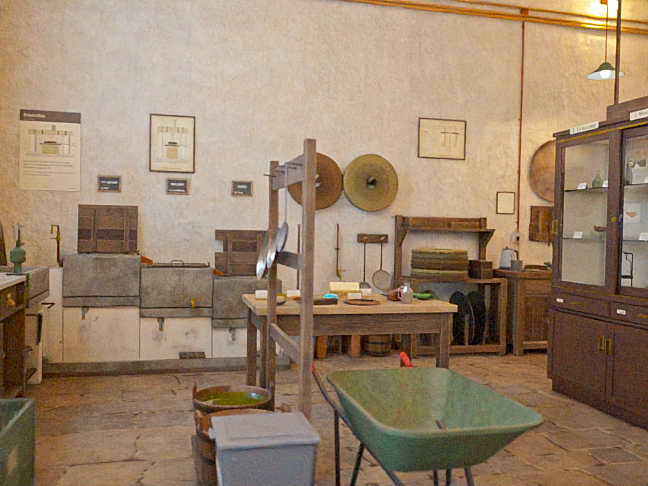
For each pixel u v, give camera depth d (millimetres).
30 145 5399
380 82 6164
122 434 3532
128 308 5115
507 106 6509
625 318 3931
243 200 5870
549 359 4672
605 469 3145
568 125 6695
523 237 6551
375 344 5830
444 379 2758
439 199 6356
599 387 4130
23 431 1952
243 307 5316
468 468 2308
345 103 6083
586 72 6728
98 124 5535
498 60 6469
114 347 5098
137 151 5623
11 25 5339
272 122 5914
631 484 2958
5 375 3910
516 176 6561
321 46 6008
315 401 4293
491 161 6486
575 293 4416
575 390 4449
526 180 6592
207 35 5743
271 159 5923
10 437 1800
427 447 2014
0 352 3289
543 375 5218
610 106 4756
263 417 2330
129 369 4940
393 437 1979
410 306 3597
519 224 6587
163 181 5686
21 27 5359
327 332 3526
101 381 4722
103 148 5552
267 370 3303
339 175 6004
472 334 5894
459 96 6374
